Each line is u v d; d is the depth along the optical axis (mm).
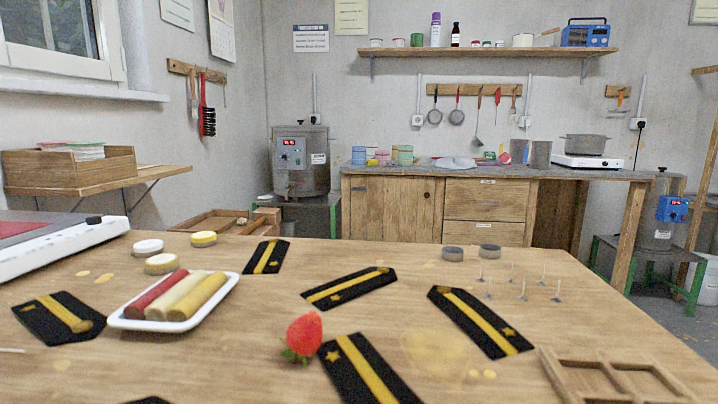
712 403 283
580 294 471
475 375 316
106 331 375
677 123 2110
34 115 840
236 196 1957
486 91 2164
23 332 369
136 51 1225
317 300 442
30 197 838
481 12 2079
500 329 381
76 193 756
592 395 273
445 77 2189
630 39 2029
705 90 2050
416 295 466
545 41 2080
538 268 556
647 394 284
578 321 406
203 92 1513
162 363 327
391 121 2288
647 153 2170
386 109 2273
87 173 782
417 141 2301
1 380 299
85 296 449
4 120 773
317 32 2199
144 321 365
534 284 500
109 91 1007
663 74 2054
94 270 527
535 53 2001
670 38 2005
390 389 292
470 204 1779
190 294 403
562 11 2032
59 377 305
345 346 349
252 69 2105
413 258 593
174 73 1374
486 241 1816
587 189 2206
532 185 1742
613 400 270
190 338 366
